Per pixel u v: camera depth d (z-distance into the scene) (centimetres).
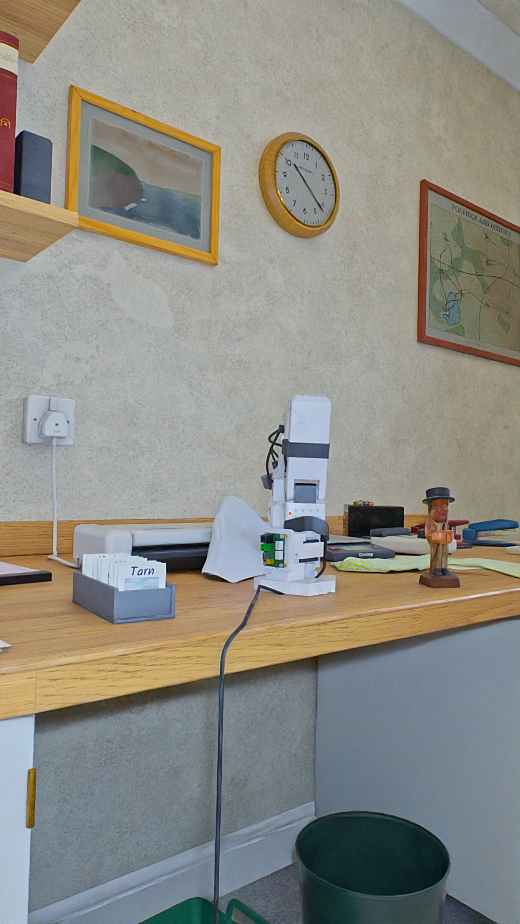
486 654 126.4
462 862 128.6
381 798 144.7
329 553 117.4
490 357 210.7
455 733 131.0
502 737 123.1
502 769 122.9
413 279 189.0
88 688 51.4
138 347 132.7
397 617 75.1
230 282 147.5
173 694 137.1
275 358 155.7
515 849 120.3
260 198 153.2
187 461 139.8
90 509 125.8
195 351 141.3
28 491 118.3
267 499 153.7
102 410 127.6
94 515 126.3
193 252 139.1
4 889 50.1
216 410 144.7
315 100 164.8
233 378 147.7
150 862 133.3
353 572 103.9
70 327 123.6
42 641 55.3
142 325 133.3
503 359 215.6
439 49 197.9
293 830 155.9
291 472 88.6
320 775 159.5
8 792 50.3
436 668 135.0
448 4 193.9
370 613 72.3
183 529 101.1
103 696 52.2
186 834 138.8
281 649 64.0
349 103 172.7
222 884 142.7
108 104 126.9
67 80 123.7
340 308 169.8
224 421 146.0
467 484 205.1
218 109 145.8
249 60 151.5
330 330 167.4
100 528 96.1
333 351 168.0
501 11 200.6
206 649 58.4
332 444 167.5
